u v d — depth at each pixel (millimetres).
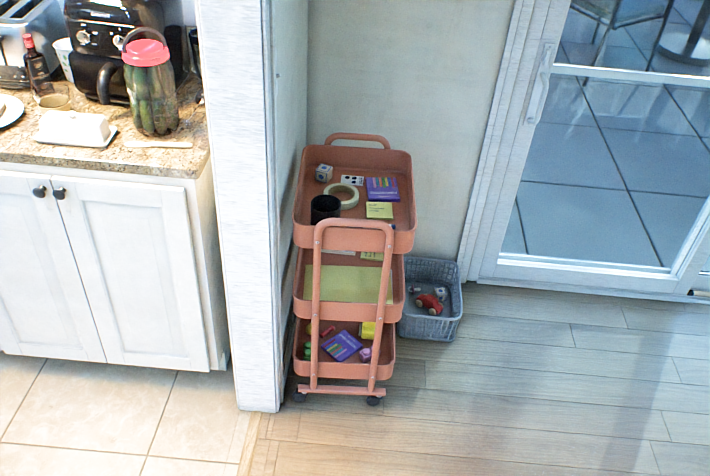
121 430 1976
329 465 1936
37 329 1947
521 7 1859
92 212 1632
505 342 2379
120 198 1589
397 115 2132
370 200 1860
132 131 1653
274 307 1740
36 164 1555
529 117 2126
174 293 1816
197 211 1627
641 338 2447
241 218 1533
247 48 1247
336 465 1938
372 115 2138
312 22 1940
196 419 2026
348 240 1663
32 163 1554
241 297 1715
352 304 1823
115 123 1677
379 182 1921
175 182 1571
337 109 2131
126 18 1576
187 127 1689
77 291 1822
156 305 1843
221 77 1292
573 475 1971
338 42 1977
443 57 1989
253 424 2023
